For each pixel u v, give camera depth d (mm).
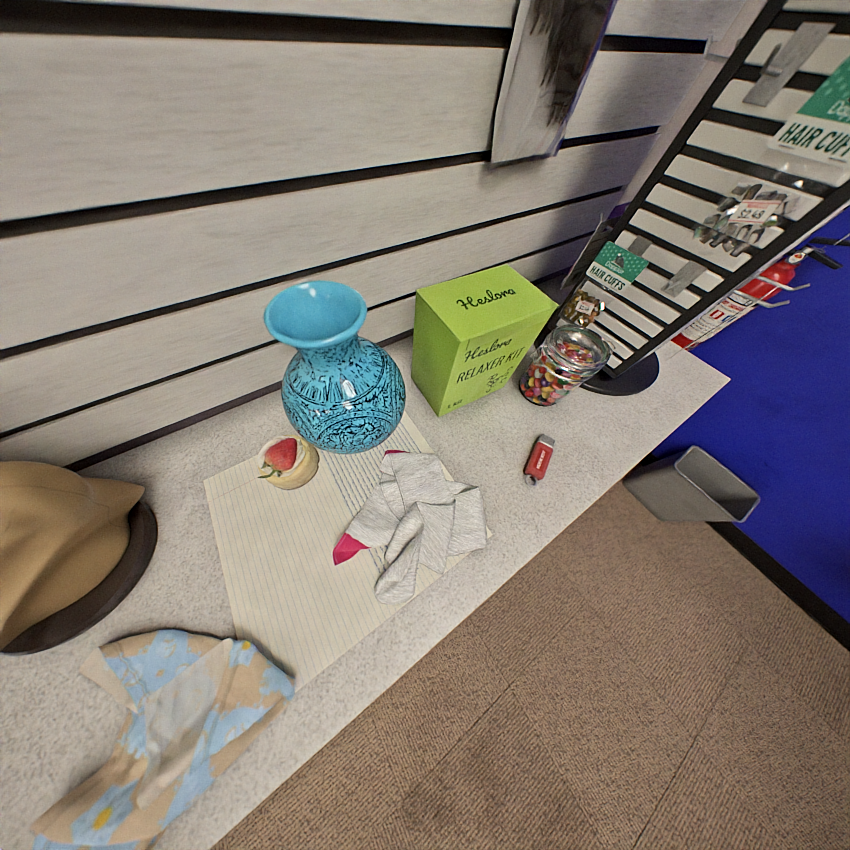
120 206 182
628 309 359
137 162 166
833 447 792
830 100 178
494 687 881
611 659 935
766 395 861
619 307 367
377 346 290
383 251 321
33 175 150
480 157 295
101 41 132
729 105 224
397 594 272
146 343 249
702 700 890
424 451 371
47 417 261
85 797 190
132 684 224
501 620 979
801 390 794
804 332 741
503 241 411
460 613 274
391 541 293
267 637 256
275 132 189
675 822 751
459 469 359
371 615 269
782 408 844
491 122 264
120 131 154
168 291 227
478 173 299
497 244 409
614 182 449
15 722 220
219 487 330
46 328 203
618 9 247
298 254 261
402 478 327
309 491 333
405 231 306
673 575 1088
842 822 766
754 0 339
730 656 956
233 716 214
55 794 202
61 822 179
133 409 293
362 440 275
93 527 240
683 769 805
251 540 301
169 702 224
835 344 707
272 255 249
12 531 176
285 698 229
